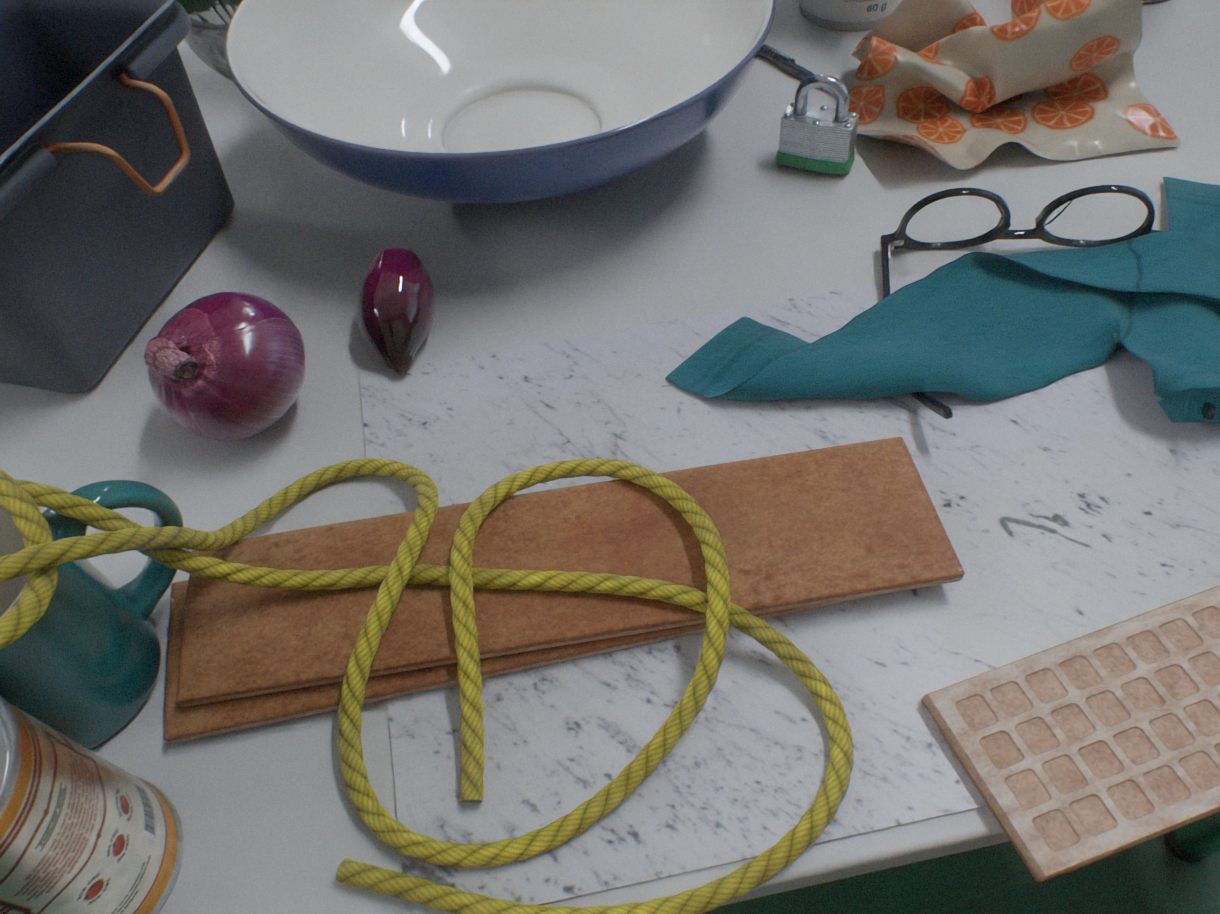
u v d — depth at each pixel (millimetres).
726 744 366
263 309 442
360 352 505
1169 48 633
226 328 429
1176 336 460
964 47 589
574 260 539
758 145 594
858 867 345
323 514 444
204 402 429
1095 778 342
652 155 489
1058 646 373
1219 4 662
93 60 523
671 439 456
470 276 536
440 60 625
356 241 560
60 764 292
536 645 379
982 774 345
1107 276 489
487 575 387
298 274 545
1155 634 374
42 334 454
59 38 519
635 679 384
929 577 385
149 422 484
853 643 388
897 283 511
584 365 488
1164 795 339
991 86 583
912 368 451
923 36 610
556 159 457
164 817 350
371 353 504
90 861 302
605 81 612
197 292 541
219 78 675
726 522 406
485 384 484
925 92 604
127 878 322
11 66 518
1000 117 592
